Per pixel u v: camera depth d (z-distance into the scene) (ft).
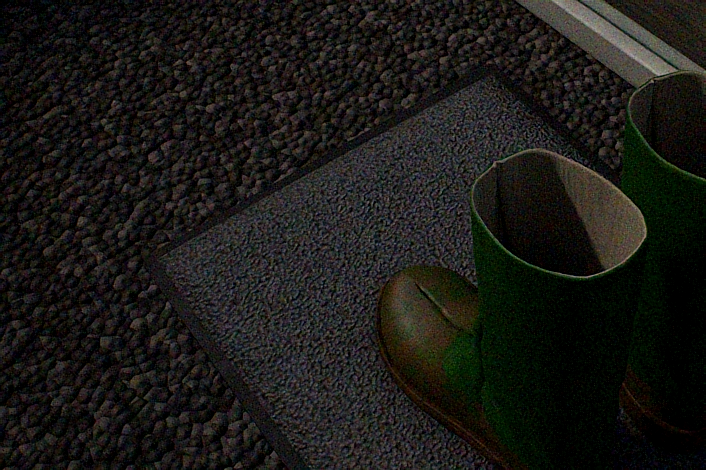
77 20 4.579
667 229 2.580
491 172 2.477
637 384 3.219
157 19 4.577
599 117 4.197
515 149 4.052
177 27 4.545
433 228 3.825
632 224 2.373
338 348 3.528
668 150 2.843
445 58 4.410
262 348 3.537
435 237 3.801
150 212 3.934
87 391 3.483
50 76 4.374
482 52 4.429
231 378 3.491
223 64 4.404
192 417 3.421
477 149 4.054
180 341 3.595
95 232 3.881
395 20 4.555
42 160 4.096
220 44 4.477
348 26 4.535
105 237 3.866
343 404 3.402
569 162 2.475
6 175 4.052
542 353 2.477
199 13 4.597
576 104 4.241
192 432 3.389
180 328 3.626
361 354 3.513
